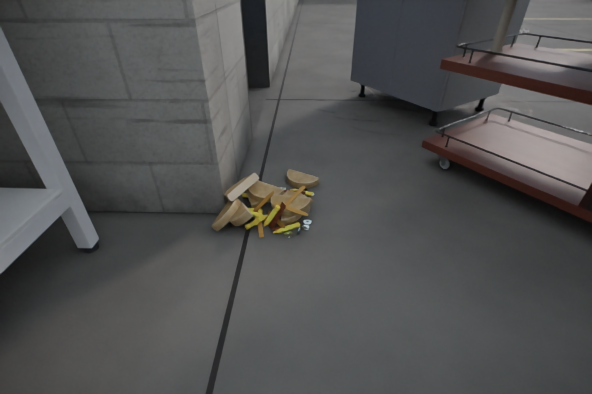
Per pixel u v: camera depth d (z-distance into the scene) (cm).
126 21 82.2
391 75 187.2
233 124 124.7
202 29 87.1
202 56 87.4
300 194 121.5
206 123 97.1
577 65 113.2
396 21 172.9
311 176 131.6
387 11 175.6
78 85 91.7
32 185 111.4
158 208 115.6
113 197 113.4
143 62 87.7
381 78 193.6
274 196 112.0
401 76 181.2
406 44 172.2
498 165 121.9
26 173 108.7
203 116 95.9
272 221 109.4
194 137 99.8
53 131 99.8
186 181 108.9
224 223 106.4
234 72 125.1
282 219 108.4
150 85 91.1
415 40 167.0
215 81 99.9
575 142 137.8
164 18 81.6
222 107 108.4
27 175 109.2
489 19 156.1
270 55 239.6
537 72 105.8
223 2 107.8
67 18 82.2
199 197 112.5
